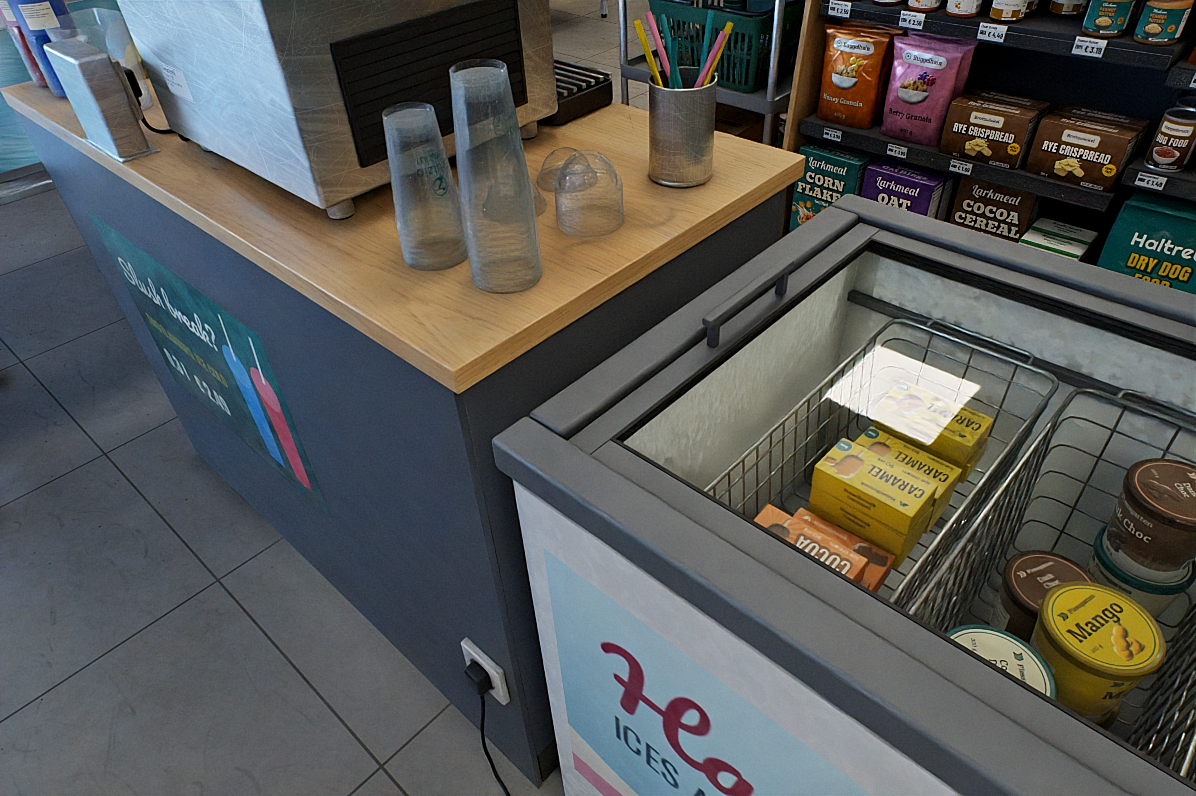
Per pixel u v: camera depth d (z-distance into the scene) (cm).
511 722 124.0
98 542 179.7
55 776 139.3
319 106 89.0
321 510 140.1
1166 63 162.8
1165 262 176.3
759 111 231.8
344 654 154.7
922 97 199.0
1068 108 187.2
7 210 312.8
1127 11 166.6
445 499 94.4
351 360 92.5
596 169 108.2
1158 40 163.3
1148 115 194.0
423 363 78.6
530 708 118.7
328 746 140.8
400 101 95.8
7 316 253.9
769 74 224.2
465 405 79.7
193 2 90.2
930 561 76.8
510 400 84.6
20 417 214.9
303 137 89.3
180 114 110.5
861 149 213.1
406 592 128.5
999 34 180.0
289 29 83.3
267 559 173.7
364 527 126.2
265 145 96.4
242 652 156.1
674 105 95.9
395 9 91.0
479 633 112.1
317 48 86.2
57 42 114.0
